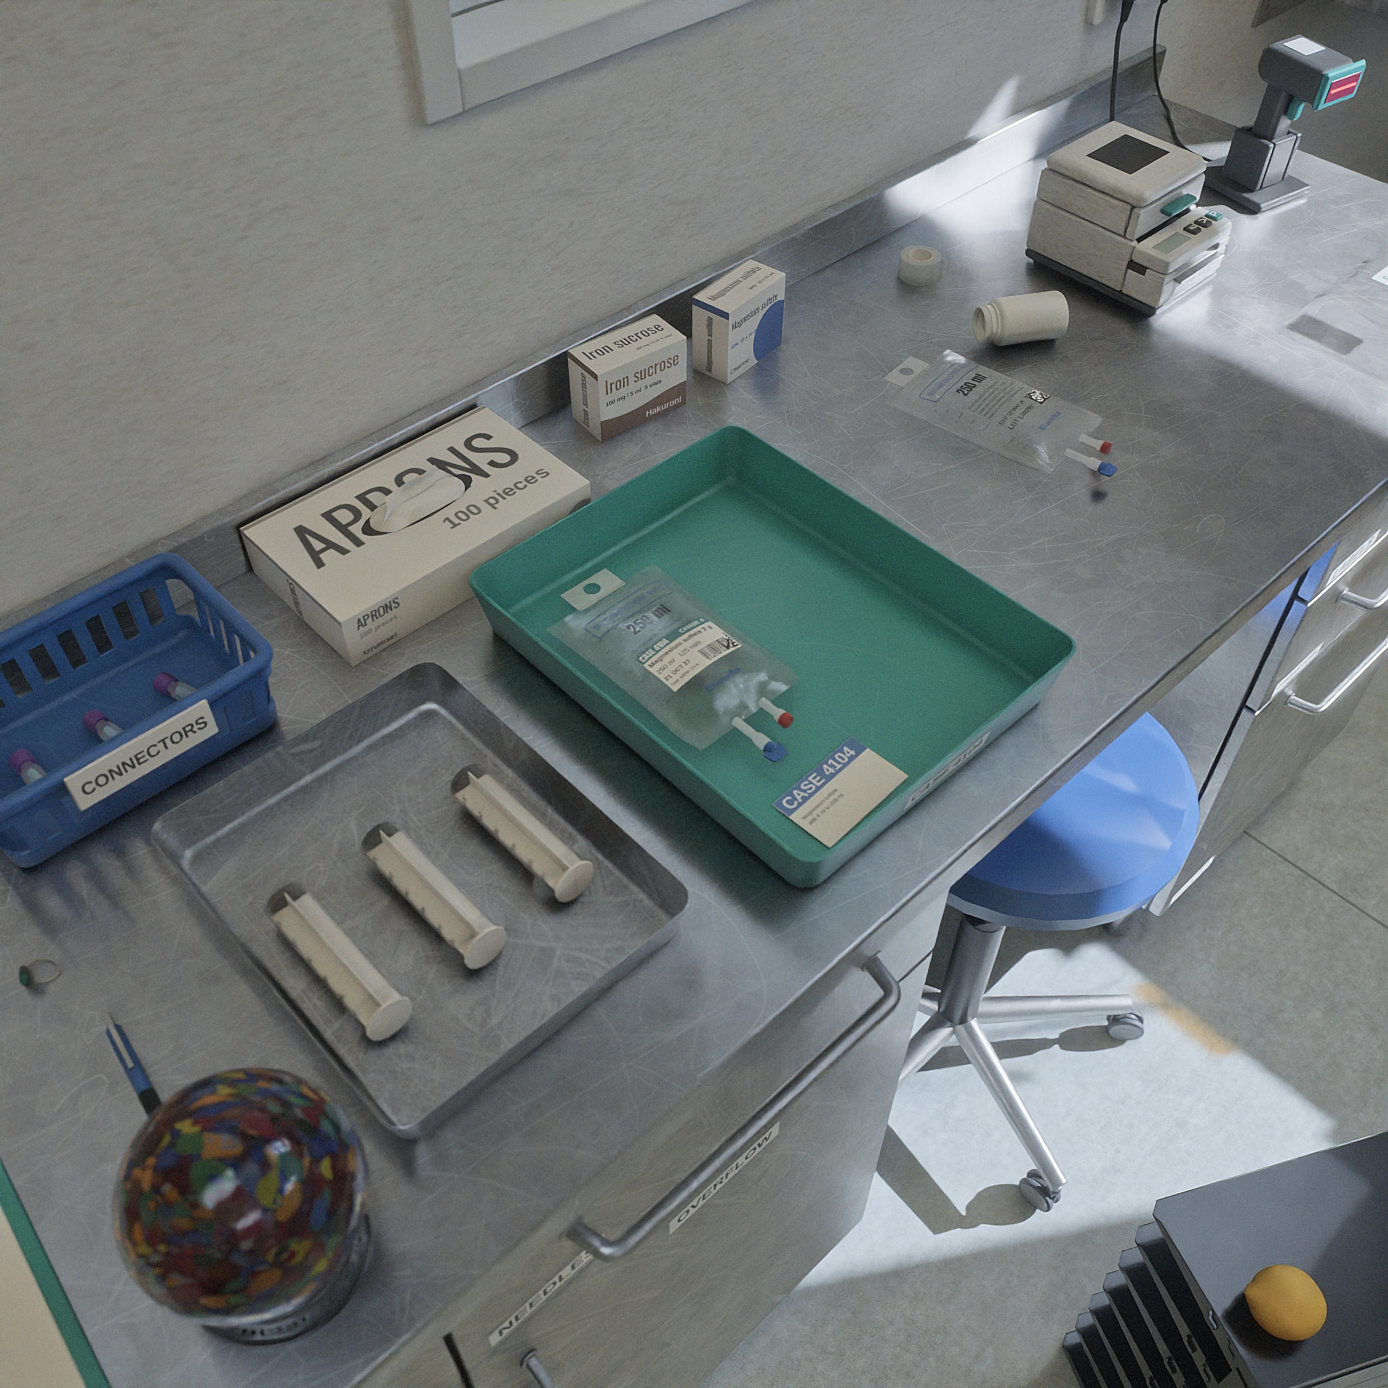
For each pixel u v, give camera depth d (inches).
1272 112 59.24
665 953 35.10
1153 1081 70.72
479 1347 34.23
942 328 54.57
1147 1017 73.21
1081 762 40.60
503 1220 30.46
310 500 44.20
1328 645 62.06
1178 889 70.68
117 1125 31.92
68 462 38.89
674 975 34.67
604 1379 44.67
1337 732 79.11
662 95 46.86
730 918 35.83
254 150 37.53
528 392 49.25
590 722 40.41
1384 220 60.48
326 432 44.84
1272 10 73.95
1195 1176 67.33
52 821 37.74
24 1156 31.41
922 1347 61.93
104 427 39.07
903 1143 68.42
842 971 35.61
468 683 41.45
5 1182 30.88
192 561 42.92
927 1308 63.07
